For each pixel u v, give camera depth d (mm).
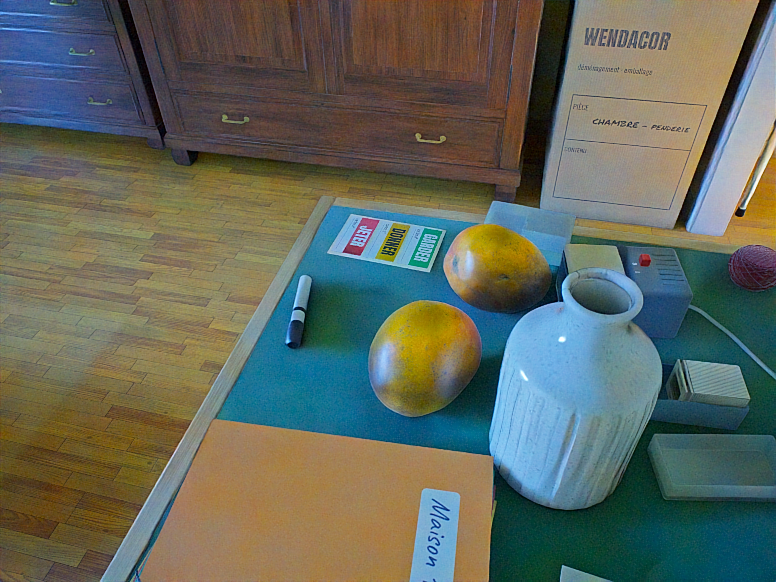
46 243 2123
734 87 1868
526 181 2368
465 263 788
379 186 2360
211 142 2371
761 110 1776
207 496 611
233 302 1878
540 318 575
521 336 570
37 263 2040
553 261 916
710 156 2004
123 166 2511
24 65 2475
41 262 2044
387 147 2210
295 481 621
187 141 2394
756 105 1770
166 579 550
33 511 1370
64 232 2170
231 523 589
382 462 636
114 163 2531
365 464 635
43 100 2573
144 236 2144
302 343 809
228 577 550
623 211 2112
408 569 553
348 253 949
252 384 758
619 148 1961
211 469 634
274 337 818
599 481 588
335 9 1919
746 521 614
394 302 866
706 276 895
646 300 759
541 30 2356
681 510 624
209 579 549
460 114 2060
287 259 943
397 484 617
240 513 596
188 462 676
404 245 964
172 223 2200
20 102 2610
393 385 660
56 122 2625
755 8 1613
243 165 2499
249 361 787
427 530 580
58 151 2617
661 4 1658
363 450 647
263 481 622
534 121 2597
